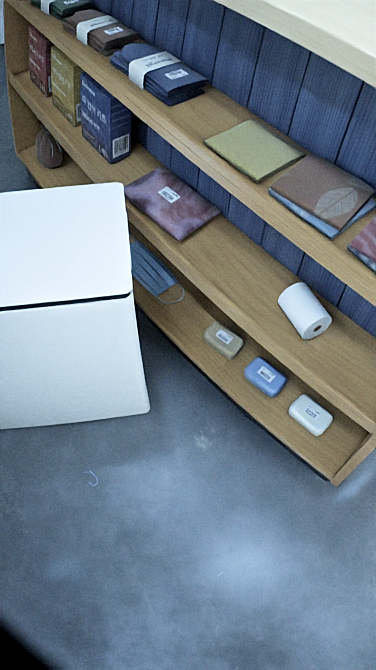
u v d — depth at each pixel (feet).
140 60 2.340
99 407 2.778
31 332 1.980
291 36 1.492
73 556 2.145
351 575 2.760
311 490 3.158
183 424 3.177
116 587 2.127
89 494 2.511
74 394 2.542
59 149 3.892
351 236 2.070
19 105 3.633
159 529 2.553
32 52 3.159
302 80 2.224
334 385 2.490
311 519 2.993
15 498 2.216
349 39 1.406
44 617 1.723
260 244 2.997
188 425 3.187
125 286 2.127
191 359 3.299
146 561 2.351
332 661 2.231
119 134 2.937
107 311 2.138
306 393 3.387
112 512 2.497
